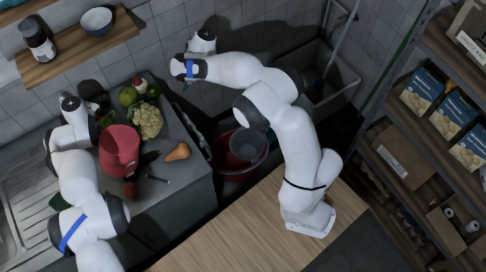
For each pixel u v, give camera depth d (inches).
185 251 54.29
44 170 60.32
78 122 45.70
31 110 60.25
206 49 50.20
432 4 41.72
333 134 99.77
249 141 92.15
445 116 55.02
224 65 40.87
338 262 84.49
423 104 56.76
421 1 62.39
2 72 49.72
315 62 104.19
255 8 73.73
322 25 92.16
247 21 75.62
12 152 61.83
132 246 69.45
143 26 60.84
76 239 33.84
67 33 51.87
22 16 39.25
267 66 94.60
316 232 55.04
